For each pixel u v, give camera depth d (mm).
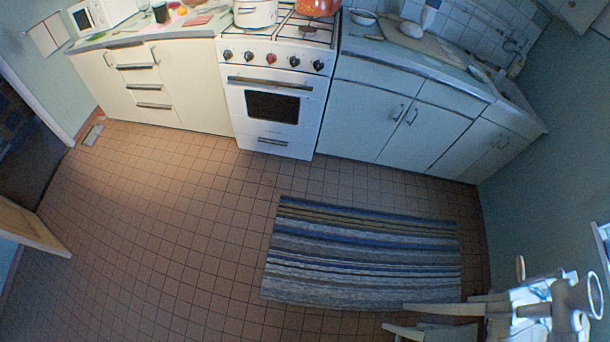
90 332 575
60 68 896
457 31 934
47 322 471
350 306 935
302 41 737
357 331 864
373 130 1088
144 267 903
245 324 842
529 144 846
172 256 974
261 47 718
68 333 504
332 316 907
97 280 772
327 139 1217
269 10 665
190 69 900
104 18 699
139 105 1136
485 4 710
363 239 1145
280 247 1082
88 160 1198
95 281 764
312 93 873
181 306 835
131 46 764
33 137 1208
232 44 714
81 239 873
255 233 1116
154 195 1150
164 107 1132
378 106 945
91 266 805
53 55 780
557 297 190
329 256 1080
